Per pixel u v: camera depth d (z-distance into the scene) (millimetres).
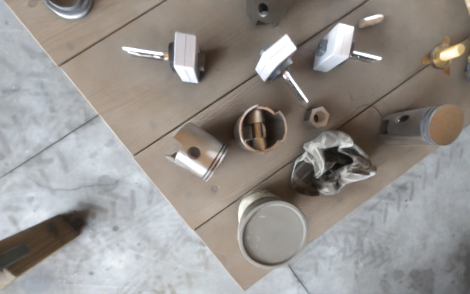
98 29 184
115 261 1001
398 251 1281
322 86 225
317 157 202
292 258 177
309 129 229
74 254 965
